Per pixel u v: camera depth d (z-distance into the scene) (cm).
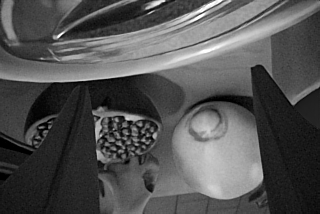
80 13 33.3
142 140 56.8
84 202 17.1
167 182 75.8
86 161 17.6
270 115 16.4
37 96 58.5
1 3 33.6
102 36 33.2
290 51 45.7
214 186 60.4
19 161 46.1
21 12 33.4
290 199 14.5
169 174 74.3
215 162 59.0
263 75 18.0
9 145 47.1
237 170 59.5
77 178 16.6
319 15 45.0
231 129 59.0
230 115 59.6
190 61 40.9
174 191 78.0
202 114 59.2
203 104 61.3
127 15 33.3
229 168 59.3
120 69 41.1
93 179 18.2
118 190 65.6
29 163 15.8
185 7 32.0
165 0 32.9
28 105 59.5
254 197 70.7
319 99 51.8
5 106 59.1
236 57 57.9
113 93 53.3
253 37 39.8
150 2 33.2
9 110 59.7
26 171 15.5
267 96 17.0
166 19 32.2
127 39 33.1
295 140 15.2
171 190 77.7
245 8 34.6
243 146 59.2
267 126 16.4
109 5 33.4
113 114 53.0
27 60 36.5
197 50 40.6
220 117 59.3
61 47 34.3
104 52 34.1
